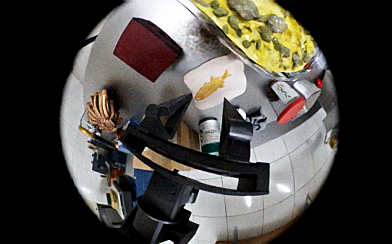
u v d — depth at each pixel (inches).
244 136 2.12
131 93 5.54
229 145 2.13
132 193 7.05
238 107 9.03
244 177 2.25
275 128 12.96
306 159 5.94
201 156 2.03
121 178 7.44
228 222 7.54
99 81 3.09
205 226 8.22
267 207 6.21
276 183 8.24
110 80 3.70
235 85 6.00
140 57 2.22
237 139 2.23
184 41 3.31
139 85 5.17
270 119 12.98
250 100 8.12
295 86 5.03
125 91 5.17
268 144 12.99
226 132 3.76
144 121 2.87
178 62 4.43
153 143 2.29
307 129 8.18
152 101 6.86
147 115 2.98
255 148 14.03
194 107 8.35
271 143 12.73
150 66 2.72
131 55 1.98
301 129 9.42
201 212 10.91
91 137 3.37
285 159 9.53
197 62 4.60
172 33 2.74
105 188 15.54
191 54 4.09
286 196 5.10
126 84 4.68
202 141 8.98
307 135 7.77
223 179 13.74
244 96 7.57
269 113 10.97
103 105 3.40
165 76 5.12
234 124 2.22
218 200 11.57
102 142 12.82
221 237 4.88
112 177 12.61
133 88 5.21
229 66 4.61
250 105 8.87
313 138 6.14
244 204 9.03
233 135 2.21
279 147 11.40
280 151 10.92
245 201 9.34
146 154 4.92
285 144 10.90
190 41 3.35
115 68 3.18
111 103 4.76
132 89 5.26
